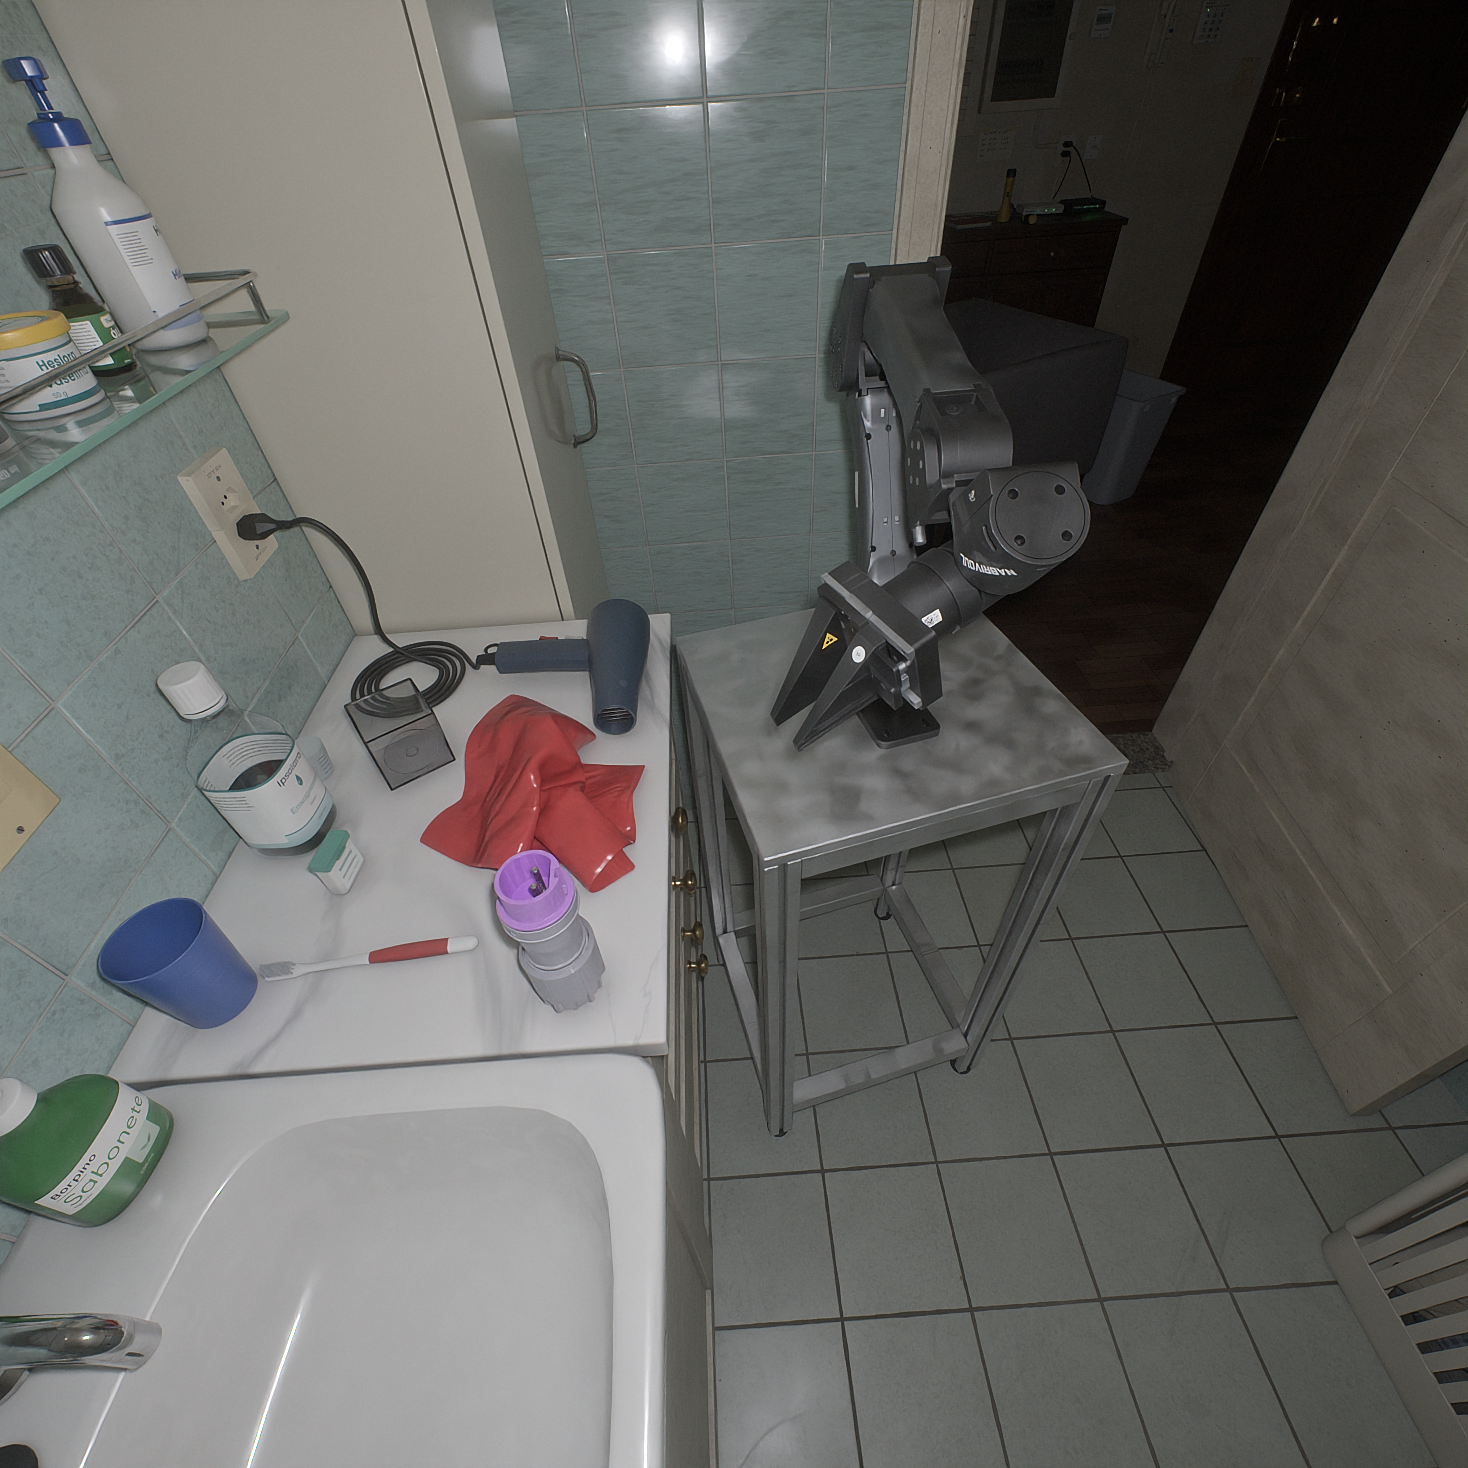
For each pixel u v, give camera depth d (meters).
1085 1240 1.135
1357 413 1.254
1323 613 1.298
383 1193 0.591
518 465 0.863
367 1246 0.584
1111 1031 1.370
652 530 1.283
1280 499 1.451
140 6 0.583
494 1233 0.586
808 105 0.891
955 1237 1.147
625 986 0.603
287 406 0.802
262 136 0.642
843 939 1.542
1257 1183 1.178
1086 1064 1.329
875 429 0.685
